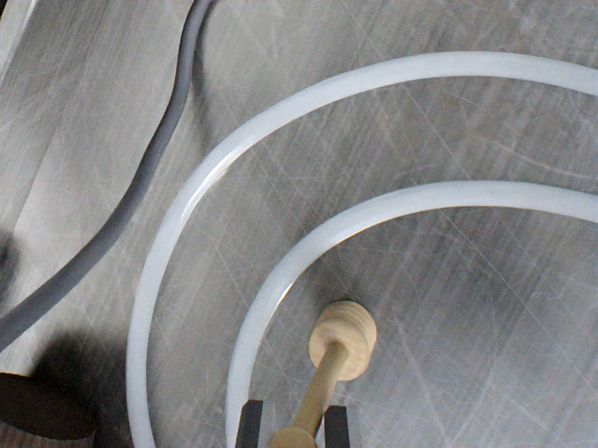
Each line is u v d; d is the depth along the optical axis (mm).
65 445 287
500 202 256
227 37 307
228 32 306
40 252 340
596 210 244
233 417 292
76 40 317
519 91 262
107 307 326
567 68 249
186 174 312
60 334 335
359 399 281
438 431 270
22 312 192
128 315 321
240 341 292
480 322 265
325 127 289
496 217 264
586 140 253
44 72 305
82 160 333
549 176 258
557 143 257
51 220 338
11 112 296
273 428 205
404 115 278
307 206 291
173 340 313
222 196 306
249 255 300
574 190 250
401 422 275
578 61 255
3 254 348
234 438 292
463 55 263
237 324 301
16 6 279
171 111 295
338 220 279
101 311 327
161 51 318
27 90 299
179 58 305
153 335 316
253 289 299
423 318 273
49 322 337
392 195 272
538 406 257
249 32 303
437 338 271
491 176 265
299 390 291
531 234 259
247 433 197
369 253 281
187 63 303
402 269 276
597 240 251
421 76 269
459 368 268
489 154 266
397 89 279
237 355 292
